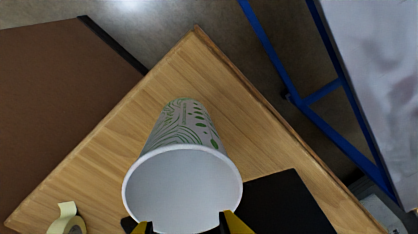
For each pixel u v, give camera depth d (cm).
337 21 34.7
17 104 43.5
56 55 63.6
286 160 29.3
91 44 85.0
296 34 112.3
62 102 53.0
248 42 111.7
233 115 25.8
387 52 37.6
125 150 26.4
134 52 108.5
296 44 114.4
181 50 22.3
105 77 76.1
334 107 132.0
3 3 95.2
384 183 60.4
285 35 112.0
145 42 107.1
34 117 44.4
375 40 36.6
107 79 76.3
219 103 25.0
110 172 27.4
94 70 73.8
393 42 37.0
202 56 22.7
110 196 29.0
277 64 96.5
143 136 25.8
